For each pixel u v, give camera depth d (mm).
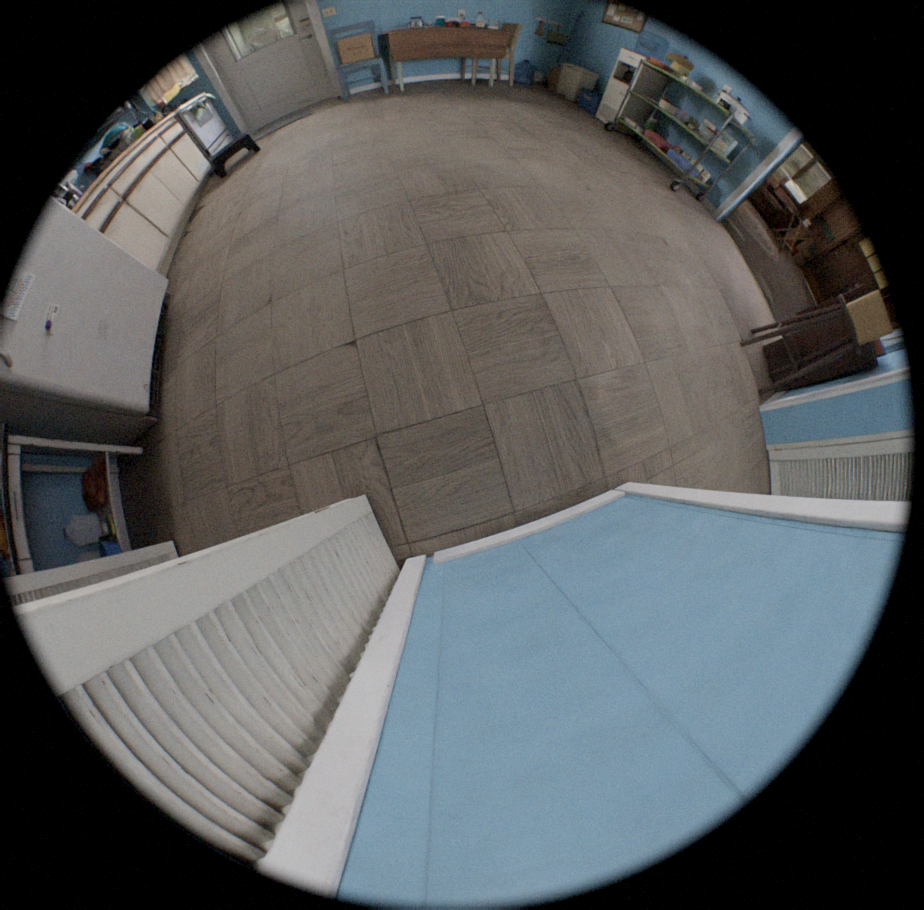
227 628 151
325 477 704
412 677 235
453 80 973
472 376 720
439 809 59
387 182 791
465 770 97
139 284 477
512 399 715
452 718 162
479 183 784
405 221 767
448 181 786
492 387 718
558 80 769
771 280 783
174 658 78
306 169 823
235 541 245
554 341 727
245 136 679
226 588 169
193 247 805
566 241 757
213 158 662
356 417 715
